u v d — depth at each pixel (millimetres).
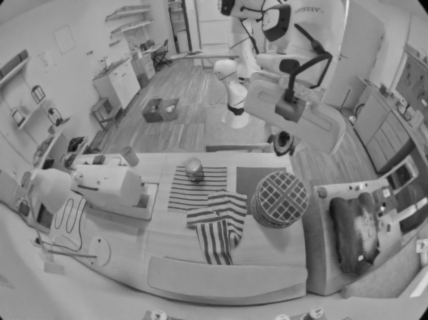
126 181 448
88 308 138
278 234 479
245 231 503
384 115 959
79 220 539
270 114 253
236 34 486
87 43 1338
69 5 580
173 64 3688
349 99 1901
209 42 2448
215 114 974
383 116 984
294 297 323
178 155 733
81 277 282
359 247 294
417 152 581
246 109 282
